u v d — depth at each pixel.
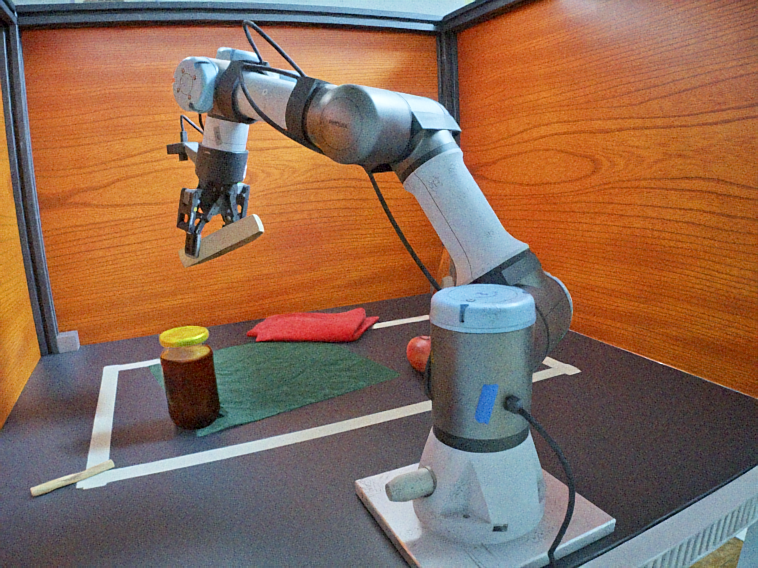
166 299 1.135
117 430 0.694
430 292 1.403
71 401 0.790
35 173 0.973
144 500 0.534
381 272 1.338
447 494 0.443
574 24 0.903
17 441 0.657
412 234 1.352
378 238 1.316
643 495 0.502
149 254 1.101
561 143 0.991
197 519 0.504
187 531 0.485
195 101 0.558
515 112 1.102
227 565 0.439
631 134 0.834
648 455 0.574
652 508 0.480
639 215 0.846
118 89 1.008
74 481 0.560
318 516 0.509
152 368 0.929
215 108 0.575
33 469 0.588
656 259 0.826
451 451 0.446
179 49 1.040
